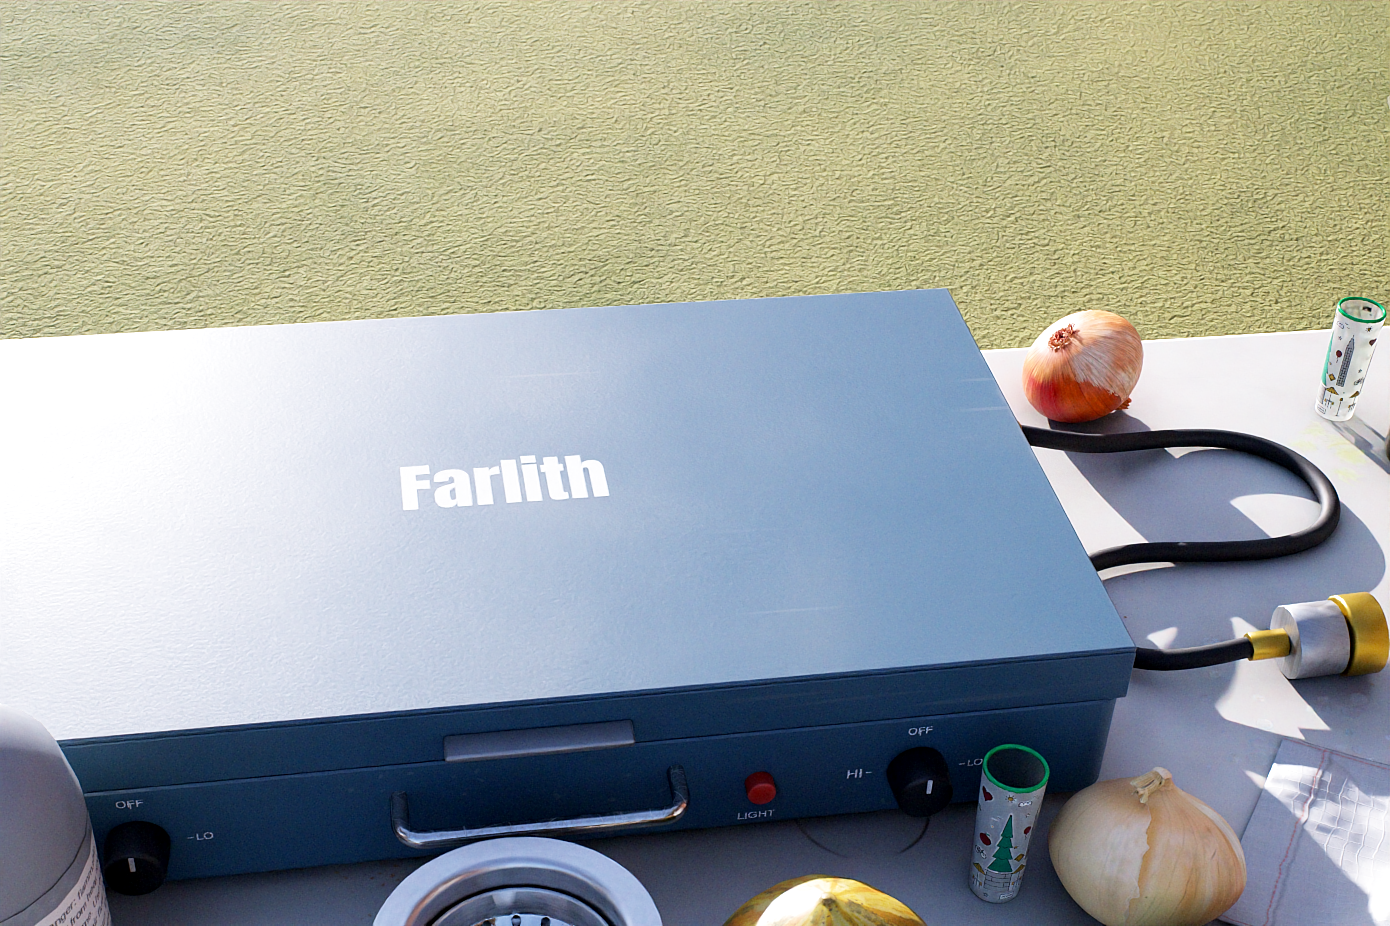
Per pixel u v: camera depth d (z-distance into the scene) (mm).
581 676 821
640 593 867
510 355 1020
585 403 987
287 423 962
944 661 838
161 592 854
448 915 773
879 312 1071
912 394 1006
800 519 916
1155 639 1007
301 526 896
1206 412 1182
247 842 828
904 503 929
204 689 805
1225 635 1012
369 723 800
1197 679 984
